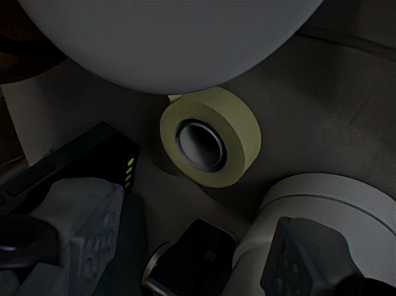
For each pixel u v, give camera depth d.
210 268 0.215
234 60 0.052
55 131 0.308
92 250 0.052
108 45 0.067
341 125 0.147
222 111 0.159
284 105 0.157
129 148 0.234
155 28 0.058
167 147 0.194
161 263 0.216
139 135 0.237
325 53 0.134
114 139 0.236
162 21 0.057
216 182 0.186
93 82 0.234
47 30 0.076
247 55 0.051
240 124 0.161
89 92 0.244
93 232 0.053
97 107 0.248
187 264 0.214
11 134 2.401
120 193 0.067
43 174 0.202
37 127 0.326
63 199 0.058
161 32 0.058
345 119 0.144
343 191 0.151
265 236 0.146
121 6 0.060
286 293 0.057
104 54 0.069
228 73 0.055
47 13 0.073
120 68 0.068
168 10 0.055
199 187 0.229
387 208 0.145
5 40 0.113
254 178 0.194
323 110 0.148
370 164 0.148
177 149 0.190
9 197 0.188
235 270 0.149
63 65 0.244
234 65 0.053
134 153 0.238
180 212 0.260
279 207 0.159
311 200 0.152
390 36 0.117
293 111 0.156
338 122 0.147
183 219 0.263
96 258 0.057
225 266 0.233
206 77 0.057
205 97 0.165
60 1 0.069
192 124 0.172
